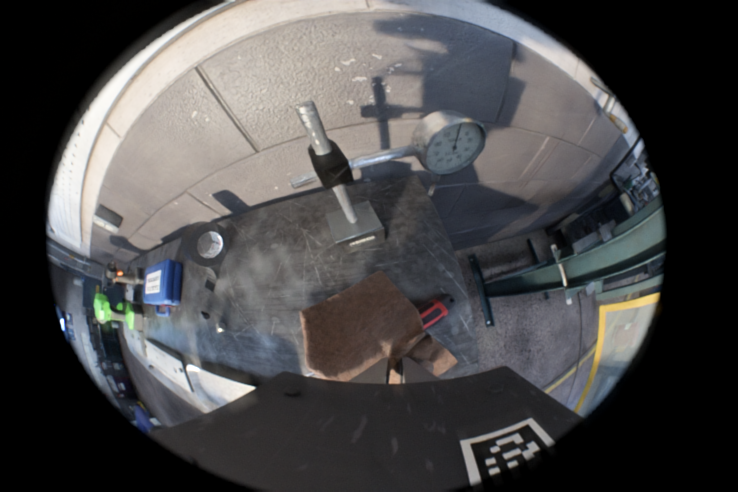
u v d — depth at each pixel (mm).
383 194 291
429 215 261
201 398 130
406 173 323
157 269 262
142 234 300
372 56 94
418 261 234
